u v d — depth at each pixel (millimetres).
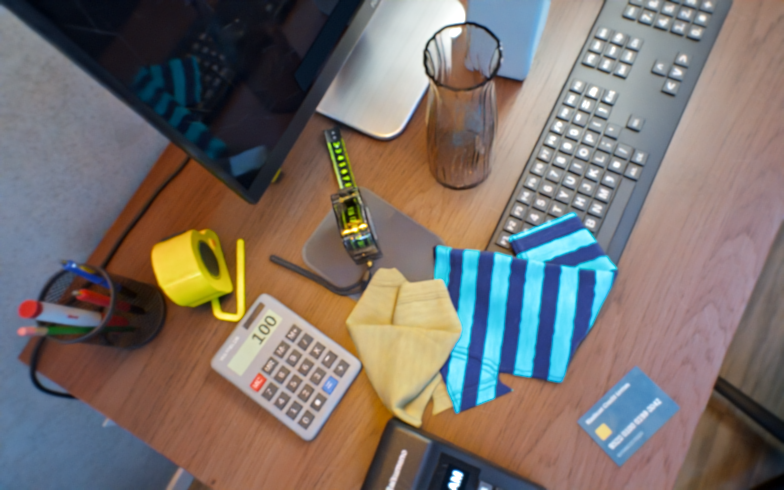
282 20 437
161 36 343
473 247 587
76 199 612
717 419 1166
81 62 307
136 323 612
